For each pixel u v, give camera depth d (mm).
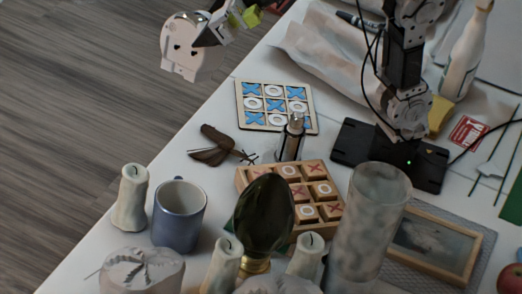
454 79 2099
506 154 2047
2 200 2748
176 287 1565
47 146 2929
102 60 3257
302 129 1878
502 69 2252
